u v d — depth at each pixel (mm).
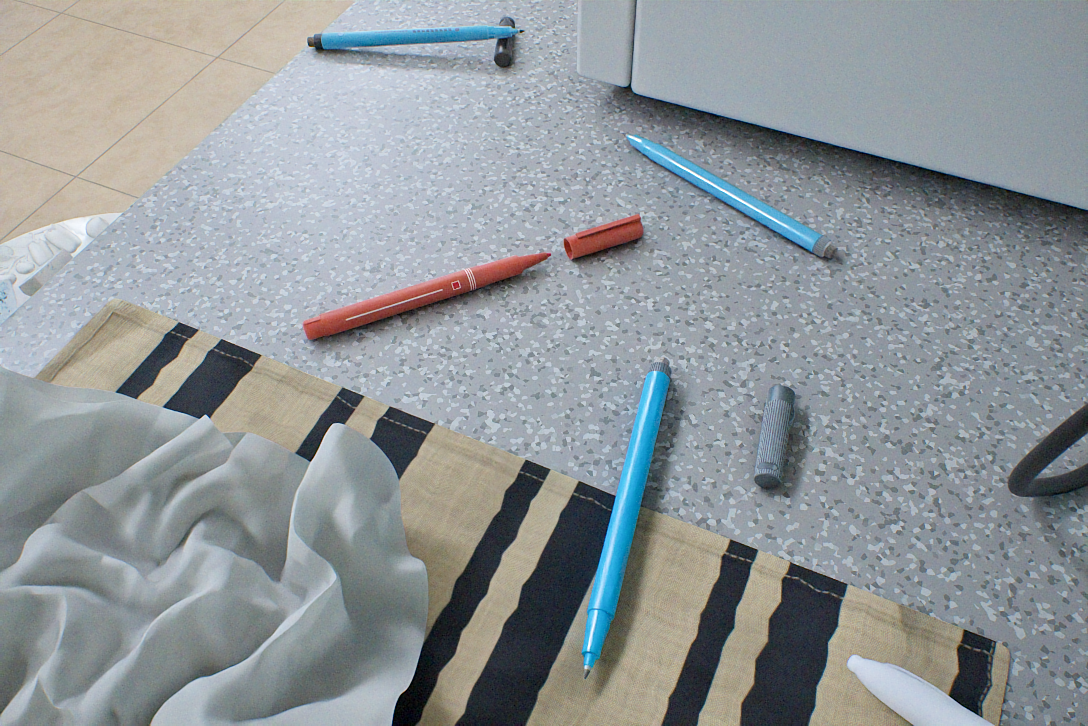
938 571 347
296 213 473
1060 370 406
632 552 352
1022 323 423
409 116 522
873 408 394
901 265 446
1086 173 436
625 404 396
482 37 549
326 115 523
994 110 433
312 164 497
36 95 2082
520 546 354
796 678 322
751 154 499
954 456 379
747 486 371
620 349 415
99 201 1859
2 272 1712
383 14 587
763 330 421
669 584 344
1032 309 428
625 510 352
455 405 397
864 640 330
